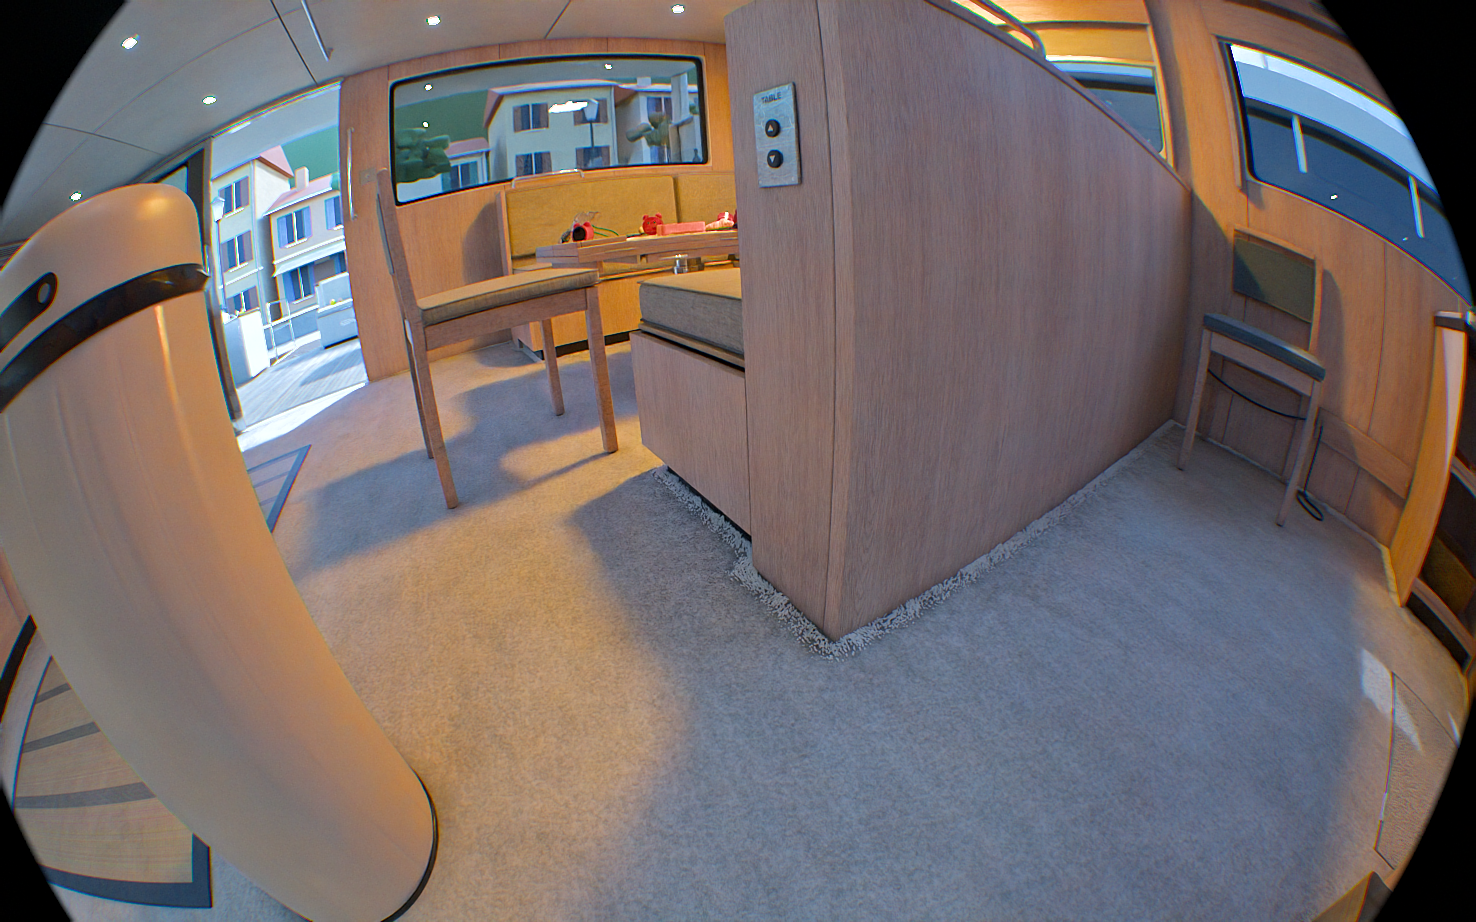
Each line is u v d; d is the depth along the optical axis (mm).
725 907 420
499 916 392
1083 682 613
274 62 1020
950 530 795
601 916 408
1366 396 601
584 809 529
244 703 248
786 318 635
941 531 782
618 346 2468
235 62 785
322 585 908
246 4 465
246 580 276
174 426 201
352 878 316
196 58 527
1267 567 713
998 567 870
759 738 618
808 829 498
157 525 185
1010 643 708
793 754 592
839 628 742
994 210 577
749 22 467
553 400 1638
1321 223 563
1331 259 585
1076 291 759
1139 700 555
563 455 1392
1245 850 271
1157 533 895
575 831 502
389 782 416
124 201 101
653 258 1423
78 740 299
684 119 3611
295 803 276
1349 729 285
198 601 218
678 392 984
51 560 93
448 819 496
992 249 602
